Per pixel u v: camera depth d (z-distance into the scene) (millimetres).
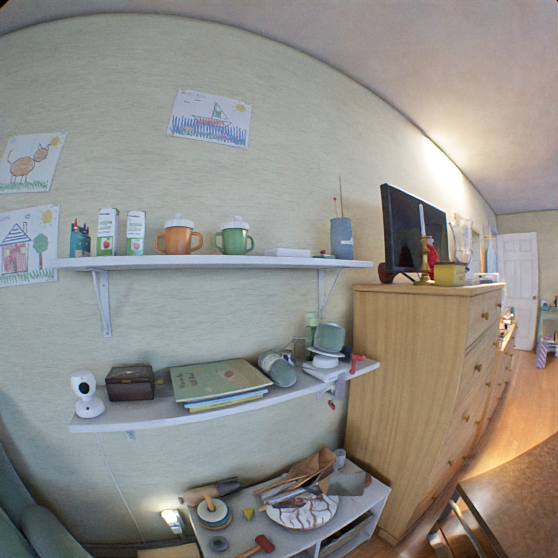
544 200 1831
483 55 479
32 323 392
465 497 457
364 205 989
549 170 1159
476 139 1266
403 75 865
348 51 768
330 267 772
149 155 547
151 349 580
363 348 865
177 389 469
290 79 775
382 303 785
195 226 636
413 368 665
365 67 869
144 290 570
